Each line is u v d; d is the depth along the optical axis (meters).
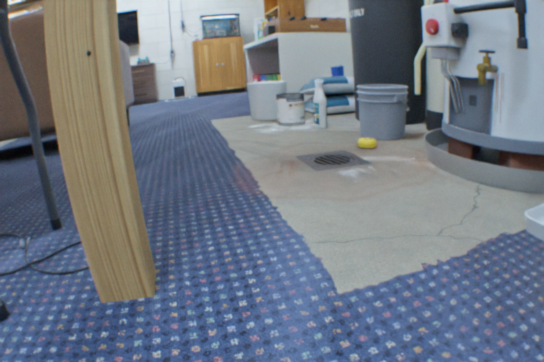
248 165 1.150
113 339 0.391
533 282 0.411
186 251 0.617
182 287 0.509
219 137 1.626
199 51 4.160
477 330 0.353
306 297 0.471
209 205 0.826
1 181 1.180
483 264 0.485
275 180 0.985
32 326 0.397
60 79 0.371
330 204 0.794
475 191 0.789
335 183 0.927
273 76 2.699
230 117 2.269
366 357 0.349
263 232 0.675
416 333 0.372
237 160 1.205
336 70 2.152
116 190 0.429
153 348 0.380
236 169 1.101
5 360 0.324
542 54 0.672
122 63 1.890
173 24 4.305
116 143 0.413
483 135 0.847
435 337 0.359
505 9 0.694
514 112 0.760
